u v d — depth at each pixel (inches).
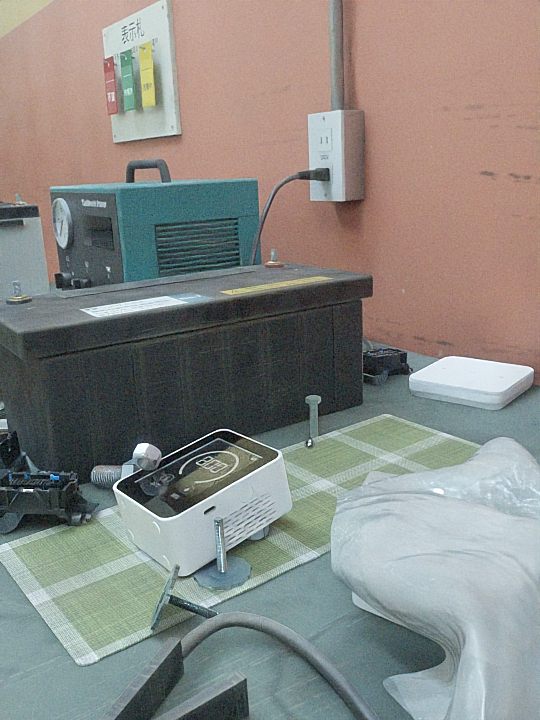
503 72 30.47
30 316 23.33
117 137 65.35
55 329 21.74
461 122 32.84
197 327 24.52
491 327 33.61
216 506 17.83
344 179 38.31
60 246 44.67
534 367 31.99
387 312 39.55
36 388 22.63
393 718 13.08
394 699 13.53
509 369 31.09
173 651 13.88
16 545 19.68
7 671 14.79
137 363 23.54
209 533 17.83
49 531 20.37
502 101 30.79
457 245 34.42
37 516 20.61
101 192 38.01
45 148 85.18
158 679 13.44
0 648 15.53
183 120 55.12
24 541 19.88
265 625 15.09
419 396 30.52
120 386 23.42
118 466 22.70
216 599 16.80
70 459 22.95
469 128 32.52
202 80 51.60
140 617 16.26
